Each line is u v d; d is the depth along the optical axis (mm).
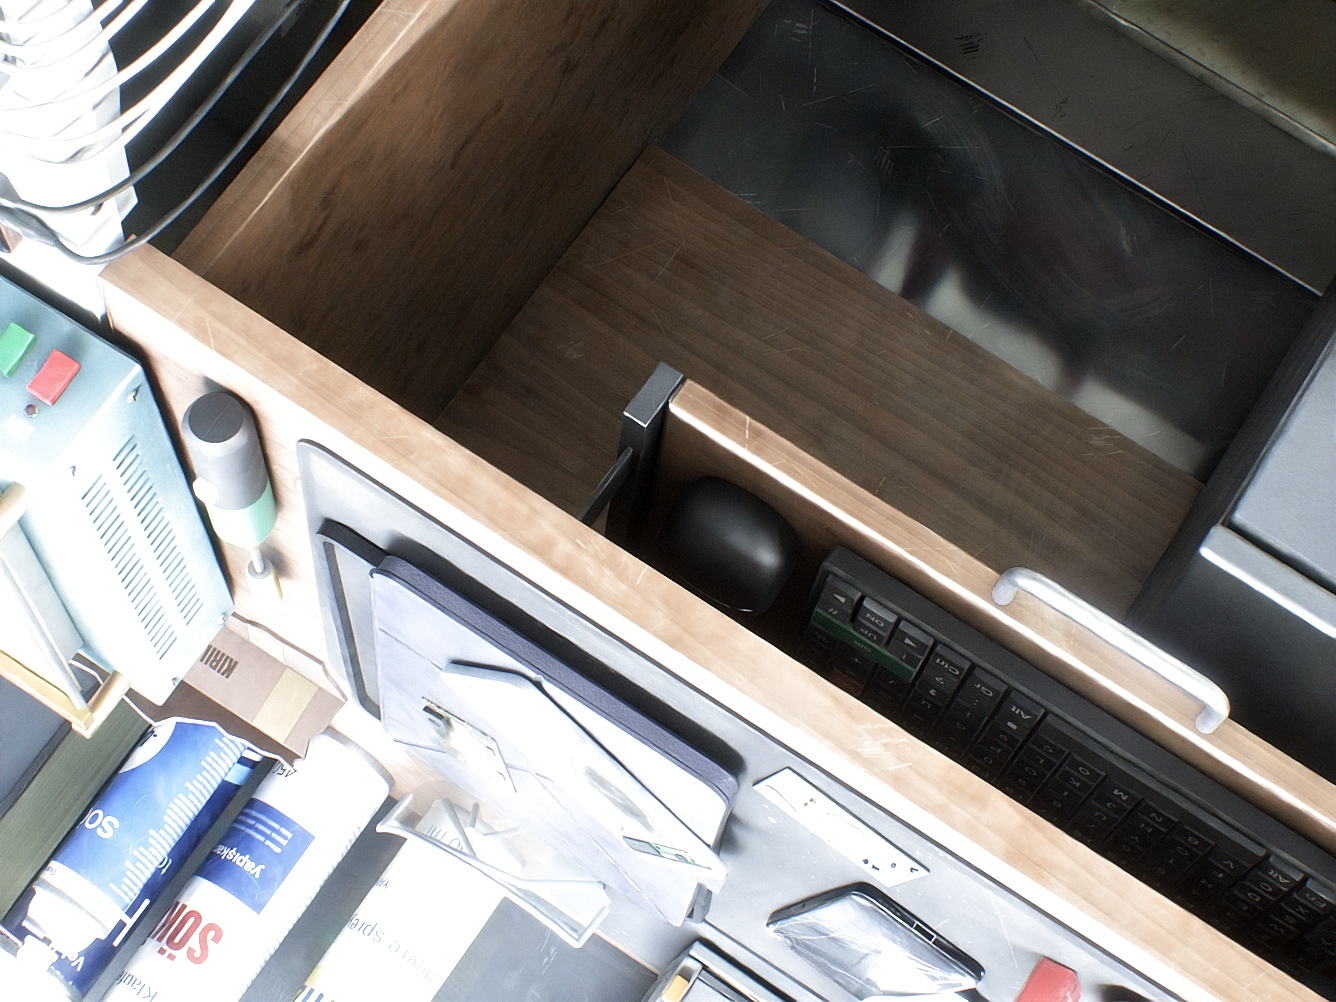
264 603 1320
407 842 1535
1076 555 1659
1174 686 1100
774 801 1147
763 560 1148
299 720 1474
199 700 1482
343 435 1102
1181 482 1683
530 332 1689
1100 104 1850
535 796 1297
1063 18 1874
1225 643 1195
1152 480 1682
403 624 1183
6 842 1601
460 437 1659
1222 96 1860
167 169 1754
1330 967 1214
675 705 1125
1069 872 1055
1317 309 1637
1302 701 1197
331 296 1327
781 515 1157
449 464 1101
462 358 1634
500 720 1203
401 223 1362
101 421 1150
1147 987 1066
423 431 1105
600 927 1560
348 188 1254
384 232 1345
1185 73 1865
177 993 1491
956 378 1699
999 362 1705
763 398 1684
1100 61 1863
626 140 1689
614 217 1724
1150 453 1689
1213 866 1147
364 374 1460
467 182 1426
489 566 1119
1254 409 1640
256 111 1711
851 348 1701
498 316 1654
